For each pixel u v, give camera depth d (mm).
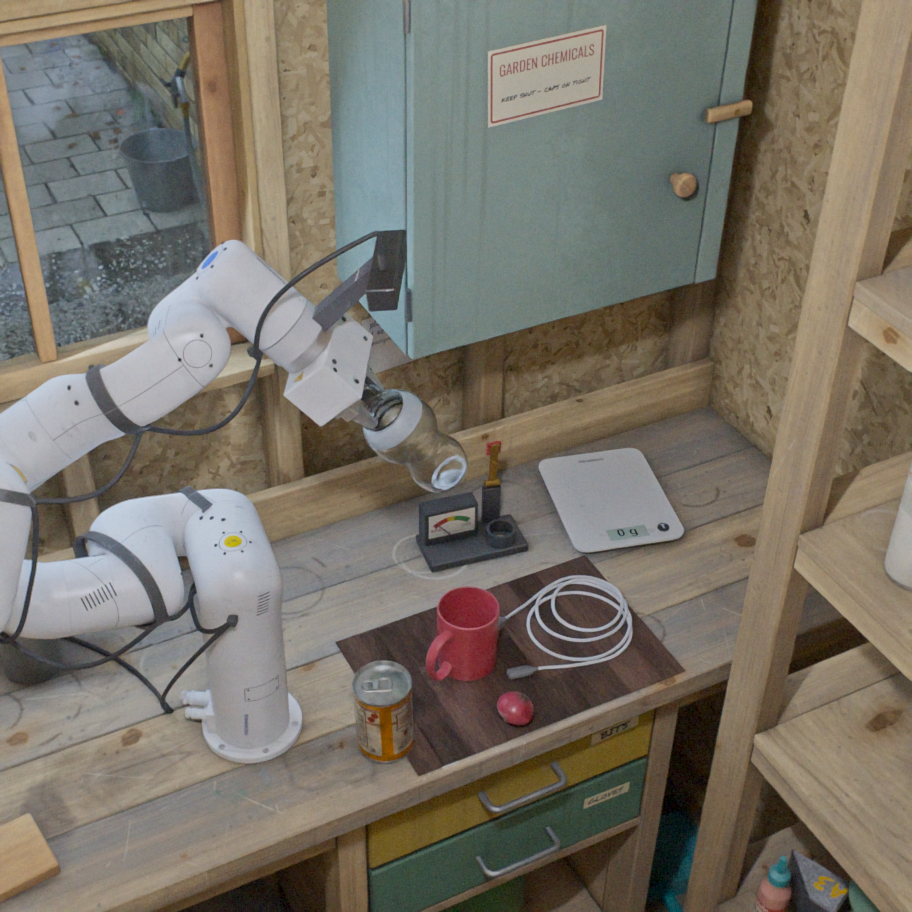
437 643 1806
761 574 1668
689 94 1698
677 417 2338
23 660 1824
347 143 1722
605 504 2130
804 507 1557
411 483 2149
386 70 1556
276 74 1684
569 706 1833
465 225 1652
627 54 1621
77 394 1443
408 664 1887
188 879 1626
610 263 1794
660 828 2710
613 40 1601
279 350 1510
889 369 1939
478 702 1836
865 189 1325
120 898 1598
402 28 1489
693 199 1798
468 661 1841
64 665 1590
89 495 1440
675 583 2022
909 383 1910
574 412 2228
